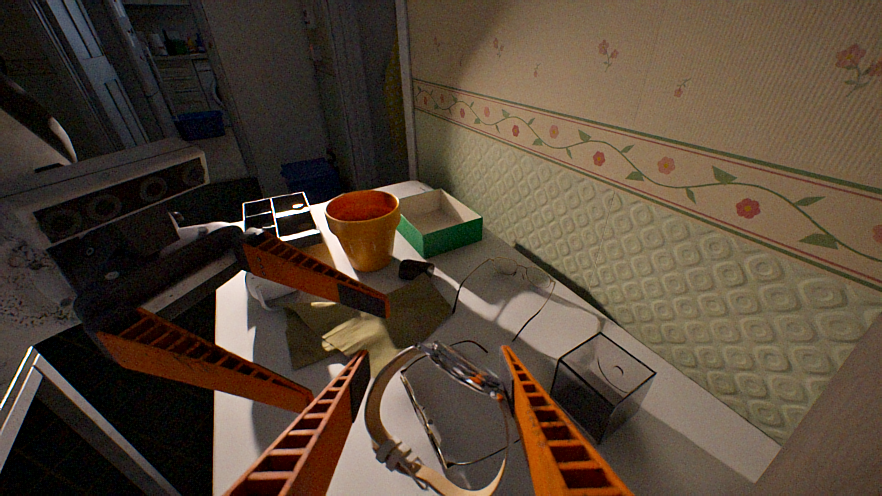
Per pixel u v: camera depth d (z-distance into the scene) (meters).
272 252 0.238
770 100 0.350
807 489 0.190
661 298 0.520
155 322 0.184
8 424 0.432
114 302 0.191
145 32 4.450
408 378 0.476
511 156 0.736
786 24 0.325
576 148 0.579
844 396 0.182
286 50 2.096
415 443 0.401
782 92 0.340
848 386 0.182
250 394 0.168
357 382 0.156
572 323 0.558
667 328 0.525
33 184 0.162
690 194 0.442
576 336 0.534
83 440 1.151
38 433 1.174
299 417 0.122
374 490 0.361
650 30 0.429
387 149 2.204
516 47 0.634
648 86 0.450
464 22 0.747
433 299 0.611
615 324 0.554
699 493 0.353
